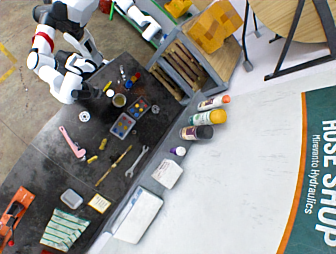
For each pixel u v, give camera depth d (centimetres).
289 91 38.8
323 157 19.9
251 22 113.0
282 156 28.6
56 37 136.2
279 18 37.0
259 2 36.9
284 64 51.1
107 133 85.1
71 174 71.1
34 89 123.0
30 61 40.1
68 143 72.2
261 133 38.9
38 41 41.0
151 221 48.0
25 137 115.0
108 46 173.7
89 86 53.0
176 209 44.0
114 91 89.6
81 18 57.2
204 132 49.4
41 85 127.5
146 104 100.6
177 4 116.3
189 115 68.0
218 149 50.2
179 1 112.3
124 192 84.7
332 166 17.3
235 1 104.3
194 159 57.3
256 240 20.5
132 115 91.0
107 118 85.9
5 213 42.6
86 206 71.2
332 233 11.1
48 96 131.8
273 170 28.4
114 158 85.8
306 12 28.8
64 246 60.0
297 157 25.2
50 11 38.8
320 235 12.4
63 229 62.6
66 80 40.8
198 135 52.3
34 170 59.8
